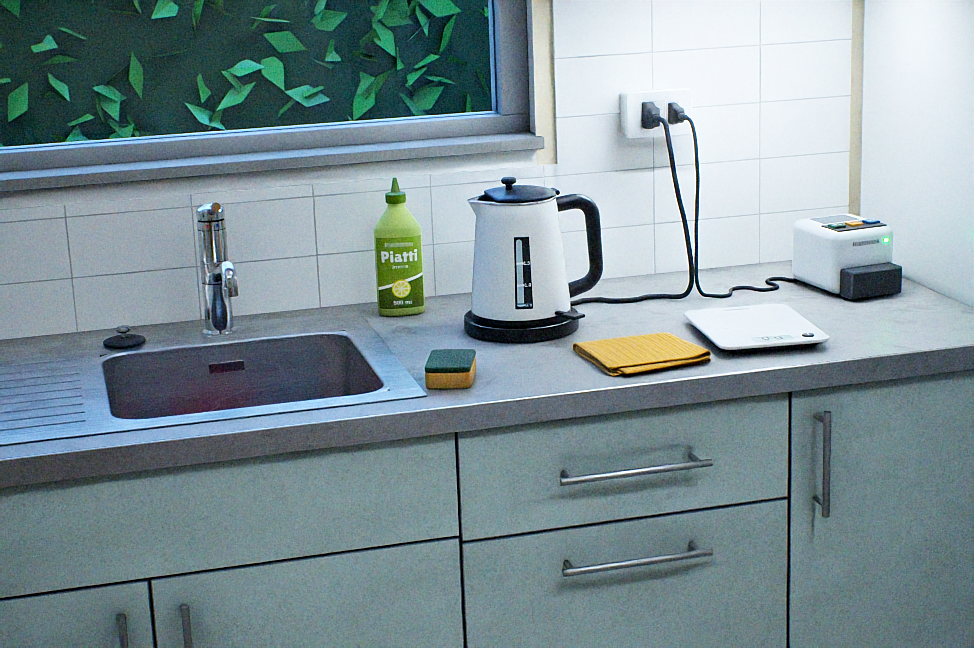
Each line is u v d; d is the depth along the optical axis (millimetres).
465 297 2882
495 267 2590
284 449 2248
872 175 2991
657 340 2534
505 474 2364
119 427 2251
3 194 2680
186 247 2769
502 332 2590
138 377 2624
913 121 2831
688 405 2413
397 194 2731
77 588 2245
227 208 2772
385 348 2579
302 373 2692
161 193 2745
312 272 2835
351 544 2327
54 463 2171
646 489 2428
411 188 2846
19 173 2709
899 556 2569
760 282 2909
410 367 2485
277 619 2325
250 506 2276
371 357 2534
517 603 2417
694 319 2620
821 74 2994
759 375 2409
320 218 2817
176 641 2294
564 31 2851
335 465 2294
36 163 2745
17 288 2713
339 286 2853
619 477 2366
